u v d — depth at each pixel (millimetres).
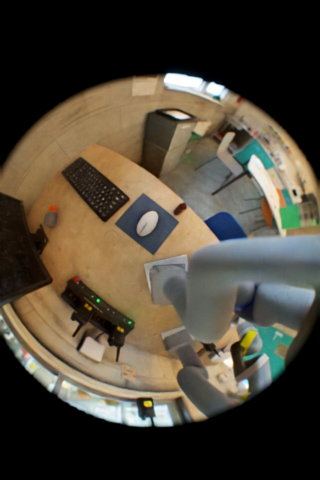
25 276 122
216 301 97
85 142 293
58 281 311
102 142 388
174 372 308
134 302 370
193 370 148
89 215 332
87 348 199
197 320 112
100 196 316
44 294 240
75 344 192
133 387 141
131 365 260
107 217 328
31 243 195
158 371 284
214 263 92
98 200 314
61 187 295
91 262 340
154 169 977
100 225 342
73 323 270
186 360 239
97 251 343
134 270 368
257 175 527
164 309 391
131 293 368
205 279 102
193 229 401
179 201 388
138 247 368
